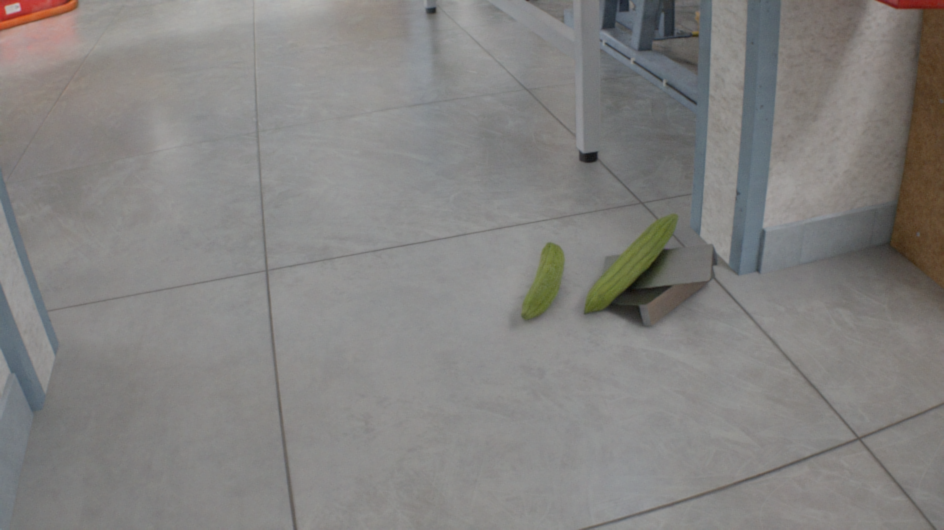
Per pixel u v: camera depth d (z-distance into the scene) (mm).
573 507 772
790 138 1021
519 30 2270
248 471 840
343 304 1115
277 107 1842
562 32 1438
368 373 980
